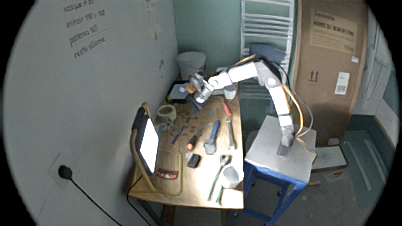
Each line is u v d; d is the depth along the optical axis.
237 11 1.328
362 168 1.348
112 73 0.653
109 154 0.644
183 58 1.334
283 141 0.828
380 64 1.123
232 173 0.709
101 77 0.583
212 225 0.963
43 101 0.321
